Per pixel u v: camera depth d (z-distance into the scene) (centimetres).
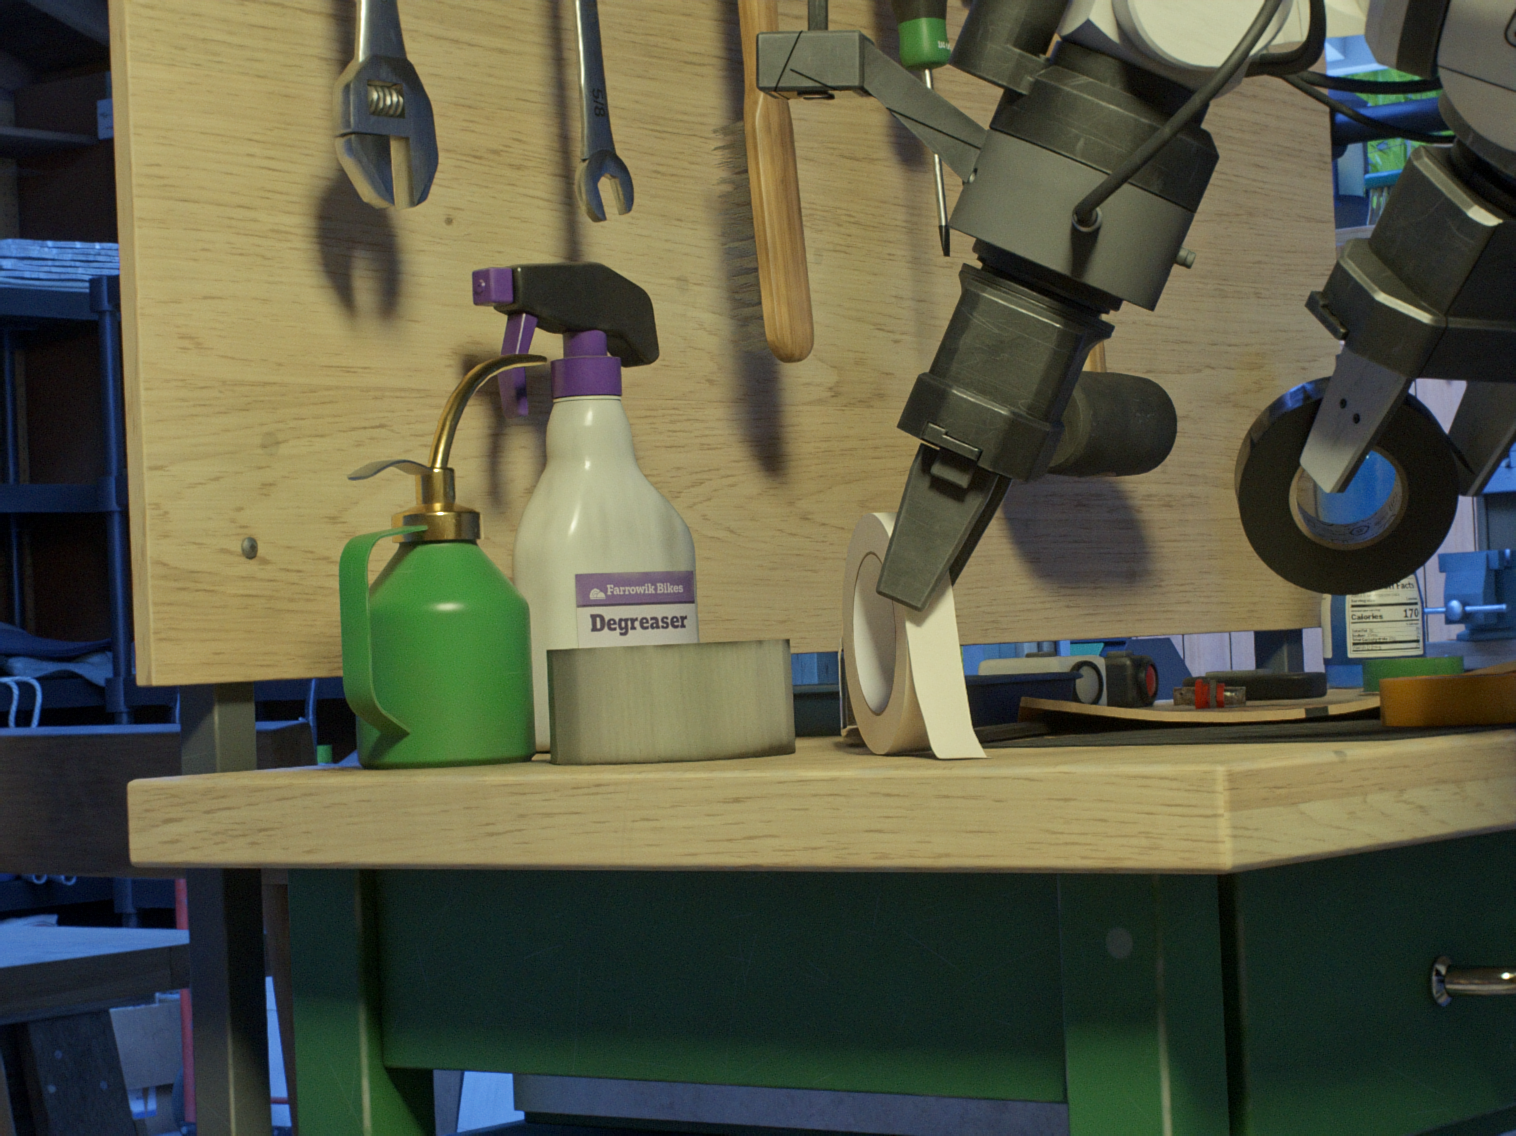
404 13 167.9
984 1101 137.9
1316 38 135.2
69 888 770.6
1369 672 217.5
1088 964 128.3
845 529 193.5
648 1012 142.5
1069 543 211.1
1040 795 123.8
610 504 165.0
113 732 200.5
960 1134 138.6
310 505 161.4
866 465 195.3
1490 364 123.0
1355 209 404.4
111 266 789.0
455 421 155.6
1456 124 119.8
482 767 148.7
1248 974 130.8
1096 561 213.4
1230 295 227.4
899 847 127.6
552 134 175.9
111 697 752.6
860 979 136.0
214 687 157.9
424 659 150.7
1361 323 121.3
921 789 127.0
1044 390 134.9
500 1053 147.5
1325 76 142.9
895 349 198.0
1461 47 91.7
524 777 138.9
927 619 136.3
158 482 154.1
